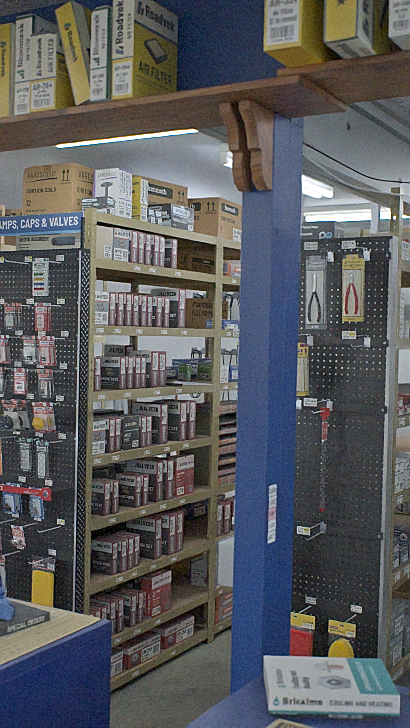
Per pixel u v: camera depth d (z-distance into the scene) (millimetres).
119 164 5044
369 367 3422
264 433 2265
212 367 5269
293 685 1923
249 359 2284
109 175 4419
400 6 1769
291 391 2383
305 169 3255
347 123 3329
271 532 2302
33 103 2369
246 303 2287
